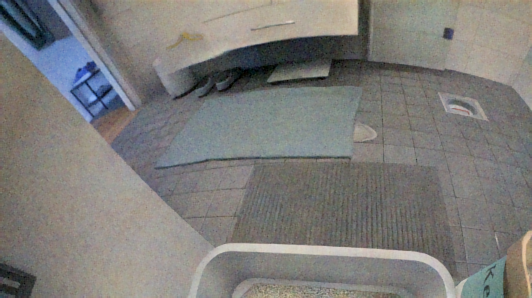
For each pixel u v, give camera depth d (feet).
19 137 0.225
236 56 2.892
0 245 0.230
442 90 2.674
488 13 1.876
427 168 1.946
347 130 2.152
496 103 2.620
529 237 0.584
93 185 0.526
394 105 2.418
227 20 1.511
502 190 1.891
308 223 1.743
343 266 1.196
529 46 2.132
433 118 2.345
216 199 1.893
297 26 1.713
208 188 1.954
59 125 0.327
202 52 2.040
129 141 2.587
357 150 2.065
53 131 0.314
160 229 0.958
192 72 2.798
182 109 2.746
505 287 0.666
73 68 2.527
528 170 2.030
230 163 2.070
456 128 2.266
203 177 2.020
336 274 1.276
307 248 1.128
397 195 1.828
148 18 1.334
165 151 2.250
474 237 1.697
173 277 1.089
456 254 1.644
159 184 2.049
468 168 1.988
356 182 1.883
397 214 1.761
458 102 2.688
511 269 0.608
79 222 0.493
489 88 2.826
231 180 1.973
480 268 1.600
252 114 2.398
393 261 1.120
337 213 1.767
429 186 1.871
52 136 0.317
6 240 0.245
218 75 2.922
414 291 1.307
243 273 1.329
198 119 2.486
